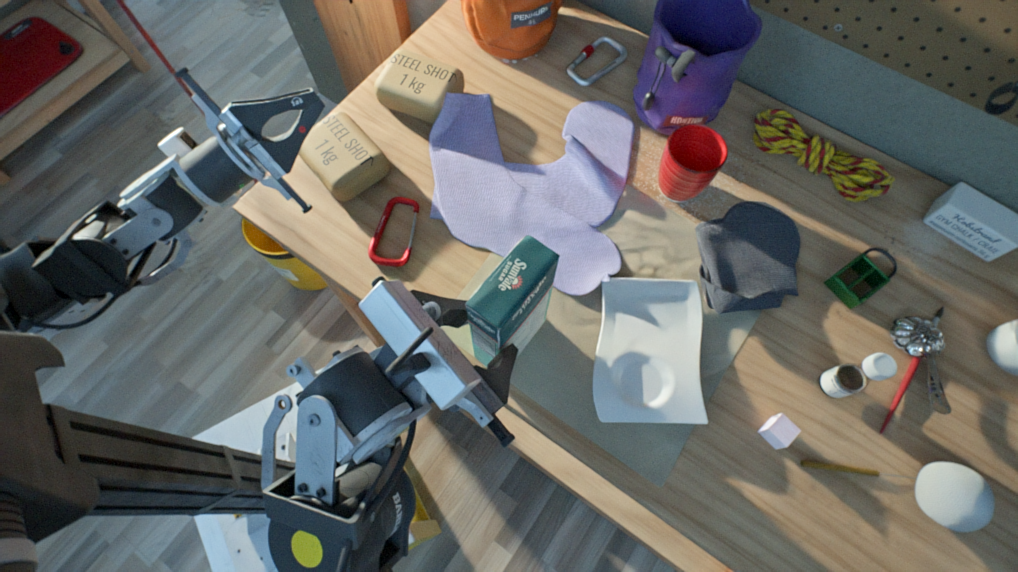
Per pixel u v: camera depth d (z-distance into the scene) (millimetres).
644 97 711
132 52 1877
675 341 627
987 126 656
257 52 1998
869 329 647
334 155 686
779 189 722
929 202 716
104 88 1929
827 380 598
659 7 636
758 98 782
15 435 348
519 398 613
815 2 641
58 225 1714
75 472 382
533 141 751
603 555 1358
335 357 346
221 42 2016
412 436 366
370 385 345
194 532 1374
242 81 1944
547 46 819
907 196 719
